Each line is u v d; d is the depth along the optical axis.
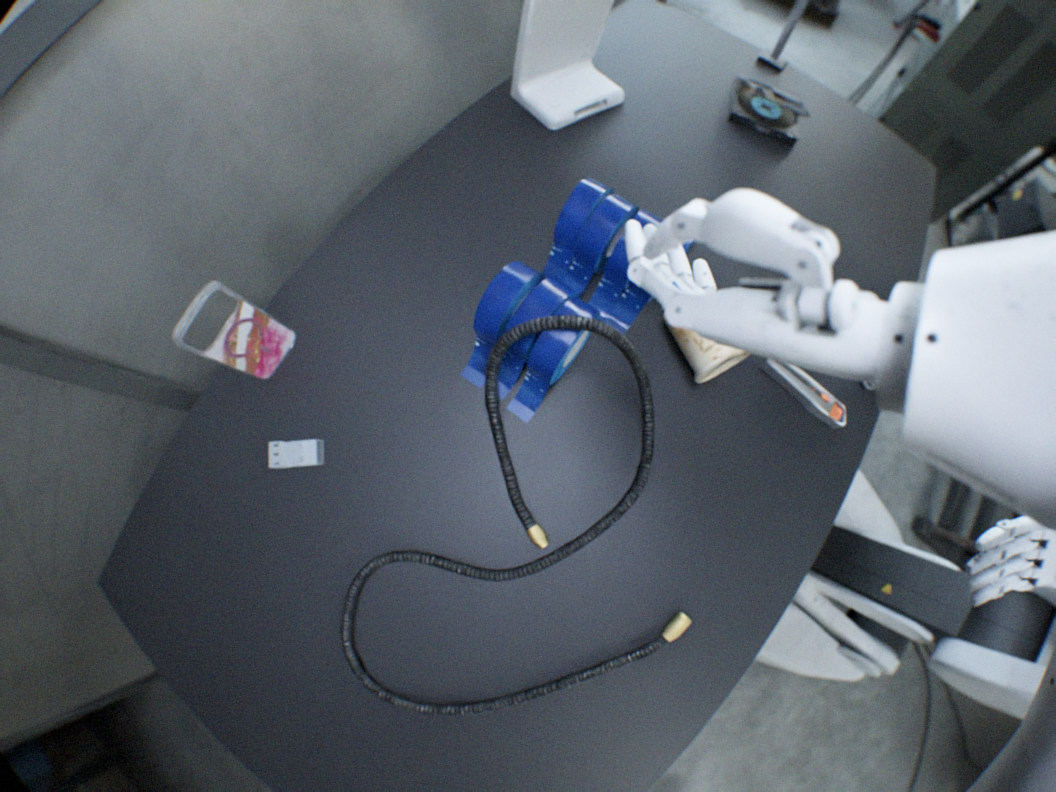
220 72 0.300
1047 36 0.502
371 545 0.417
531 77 0.537
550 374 0.396
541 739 0.366
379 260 0.502
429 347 0.473
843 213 0.542
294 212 0.540
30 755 0.435
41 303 0.257
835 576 0.570
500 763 0.357
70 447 0.362
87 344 0.336
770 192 0.544
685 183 0.540
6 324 0.224
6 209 0.178
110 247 0.309
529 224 0.516
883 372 0.114
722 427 0.456
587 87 0.557
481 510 0.430
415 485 0.435
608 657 0.392
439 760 0.355
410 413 0.454
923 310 0.092
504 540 0.423
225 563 0.403
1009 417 0.073
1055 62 0.538
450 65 0.581
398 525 0.424
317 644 0.386
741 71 0.624
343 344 0.473
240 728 0.347
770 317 0.141
